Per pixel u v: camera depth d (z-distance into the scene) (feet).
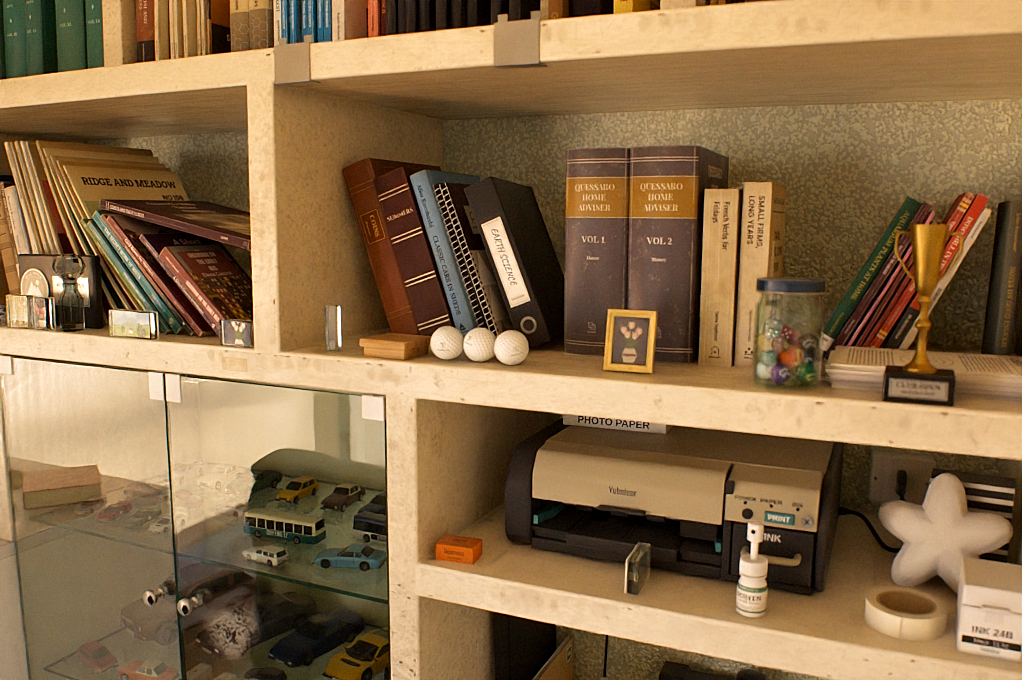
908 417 2.728
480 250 3.969
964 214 3.305
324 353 3.697
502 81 3.539
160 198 5.106
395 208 3.949
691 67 3.169
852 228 4.118
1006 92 3.578
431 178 3.920
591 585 3.376
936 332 4.021
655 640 3.184
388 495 3.600
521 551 3.724
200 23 4.433
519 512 3.717
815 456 3.566
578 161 3.588
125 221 4.372
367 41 3.371
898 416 2.740
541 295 3.859
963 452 2.673
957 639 2.843
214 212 4.733
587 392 3.174
